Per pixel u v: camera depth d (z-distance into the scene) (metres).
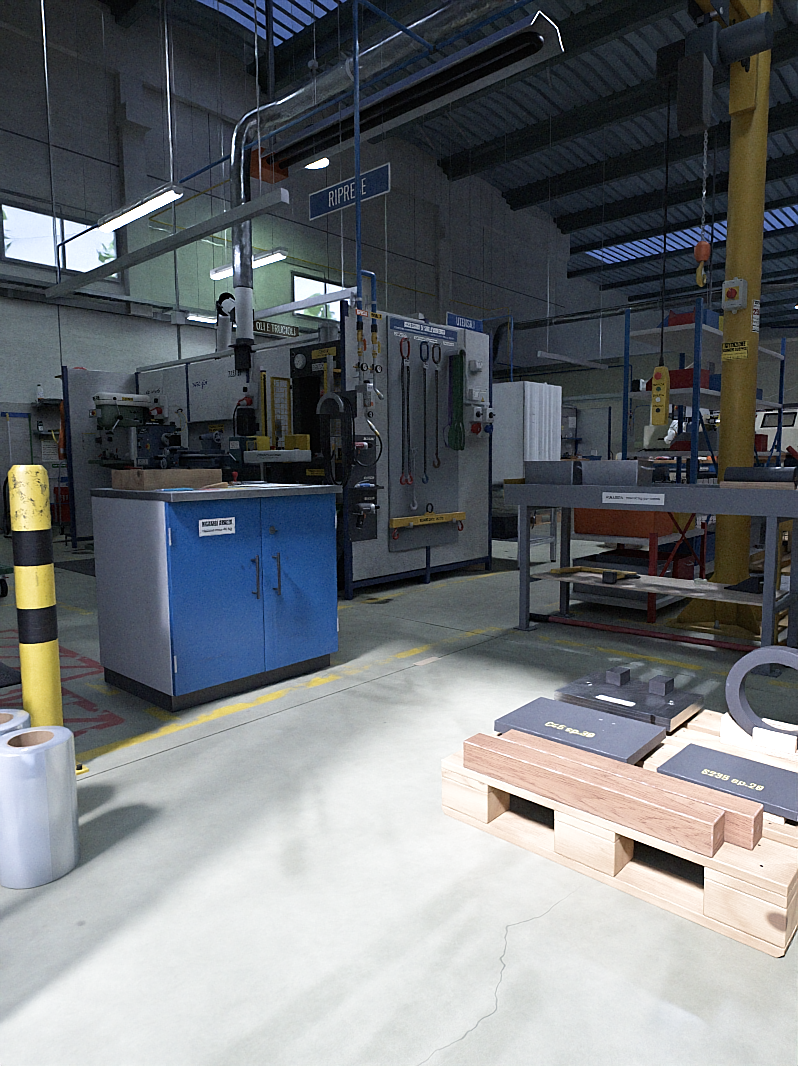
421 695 2.666
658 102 11.675
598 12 9.645
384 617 3.990
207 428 6.712
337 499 5.634
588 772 1.529
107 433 7.124
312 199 5.567
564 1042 1.077
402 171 13.702
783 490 2.781
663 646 3.333
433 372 4.942
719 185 15.589
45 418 9.166
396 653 3.246
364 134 7.455
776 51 10.455
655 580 3.477
